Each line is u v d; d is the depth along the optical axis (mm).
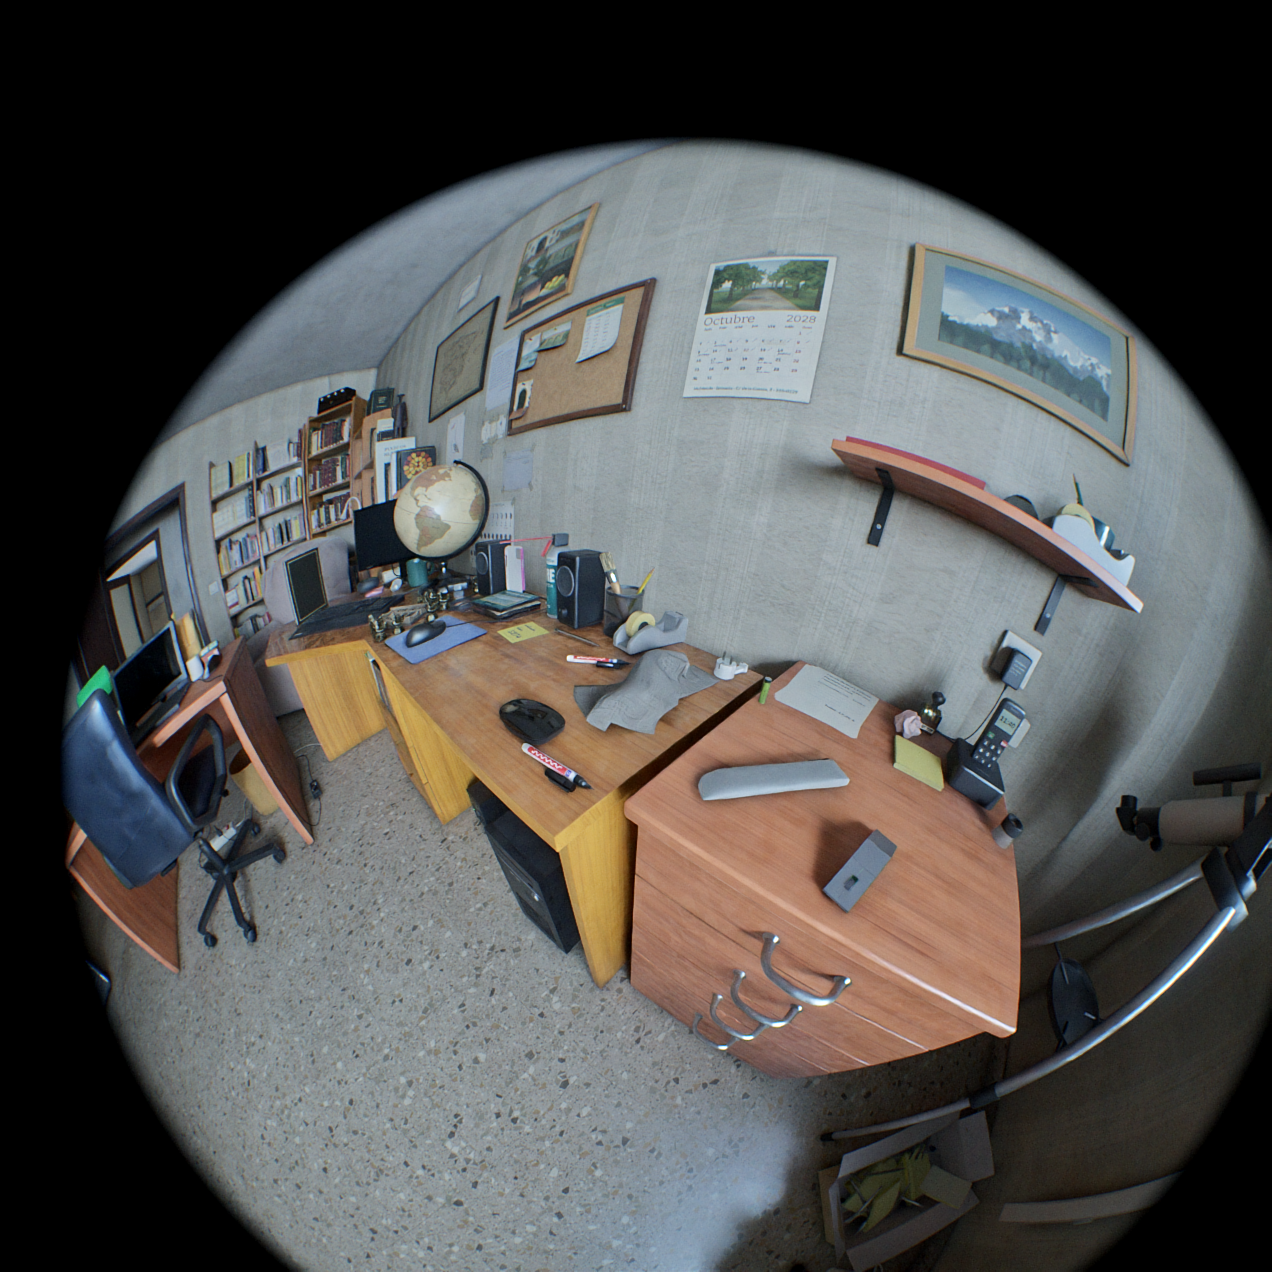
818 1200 438
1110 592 207
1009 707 404
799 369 371
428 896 911
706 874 367
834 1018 382
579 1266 254
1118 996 340
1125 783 370
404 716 813
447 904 912
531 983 813
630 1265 281
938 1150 489
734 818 370
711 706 560
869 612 605
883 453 304
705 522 686
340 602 876
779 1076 674
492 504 1002
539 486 854
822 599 647
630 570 865
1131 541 183
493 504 999
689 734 507
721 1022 508
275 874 727
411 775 1081
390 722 941
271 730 818
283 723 1287
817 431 448
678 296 318
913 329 195
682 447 598
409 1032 605
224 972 364
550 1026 740
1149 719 289
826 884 324
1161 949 260
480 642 637
